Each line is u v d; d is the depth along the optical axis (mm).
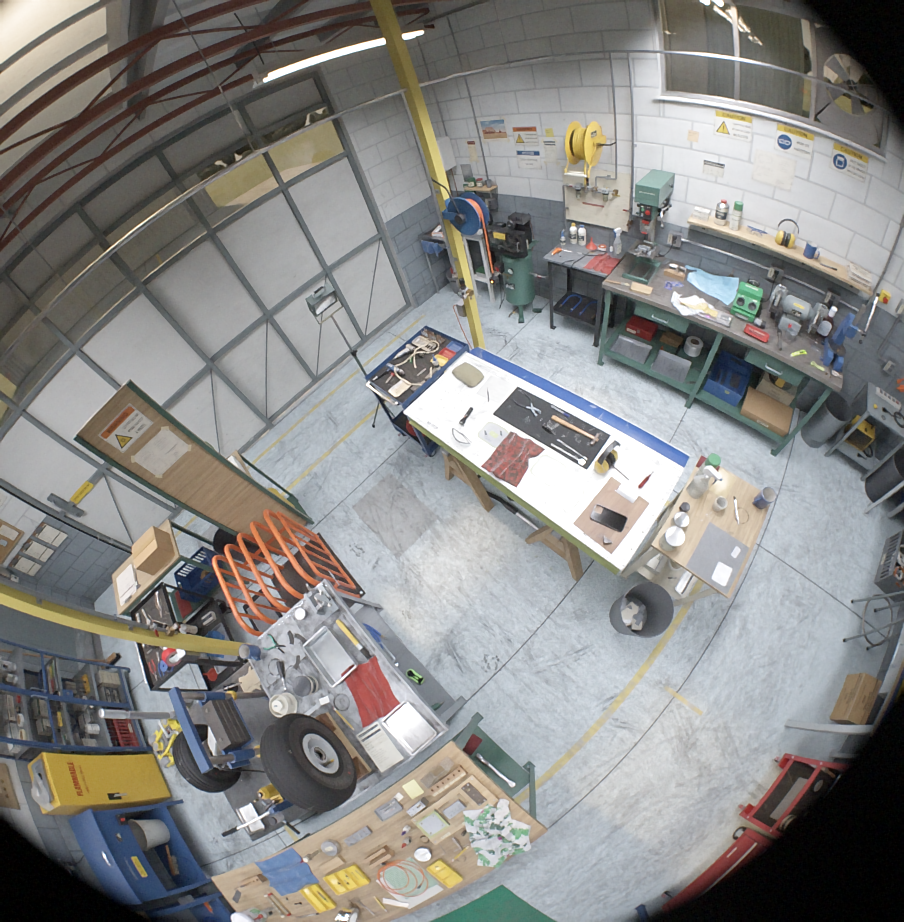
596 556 1416
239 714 1246
